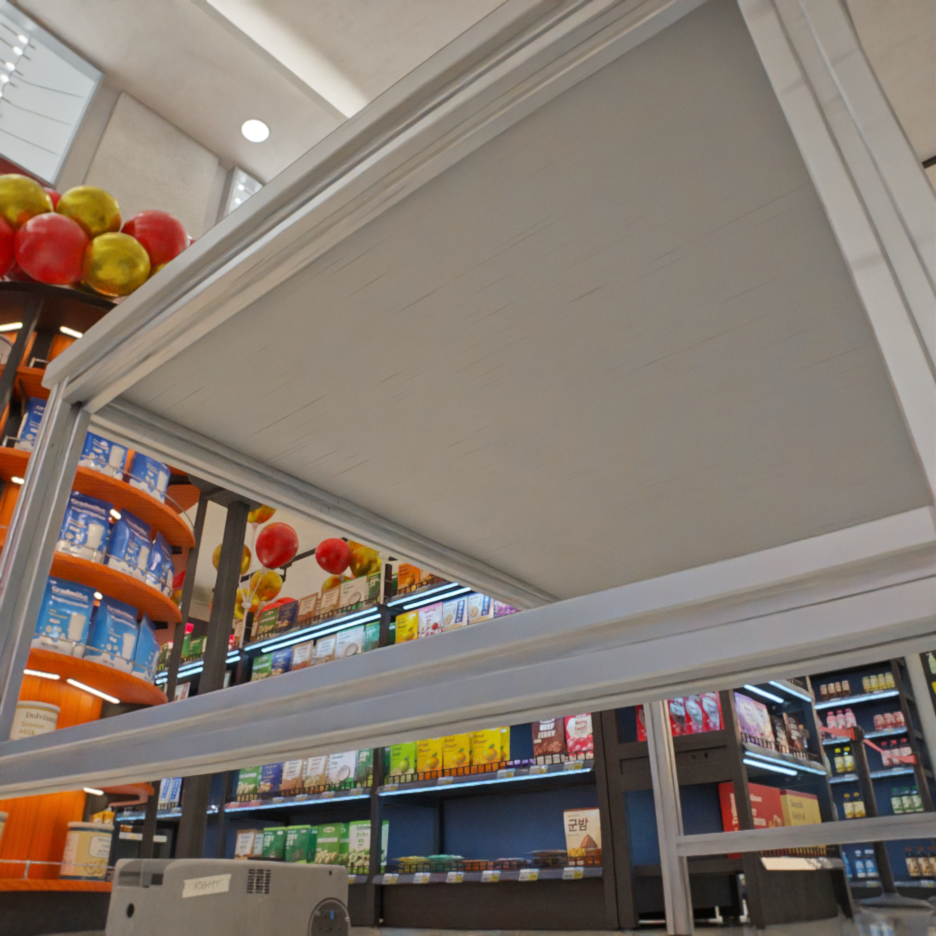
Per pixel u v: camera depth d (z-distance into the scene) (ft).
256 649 13.103
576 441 3.424
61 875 6.981
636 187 2.205
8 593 2.506
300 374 2.976
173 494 10.604
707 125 2.018
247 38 11.302
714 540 4.375
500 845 9.821
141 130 11.757
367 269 2.487
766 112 1.976
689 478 3.732
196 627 21.907
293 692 1.365
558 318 2.702
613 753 7.995
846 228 1.017
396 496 3.875
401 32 11.697
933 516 0.814
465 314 2.680
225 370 2.951
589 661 1.012
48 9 10.666
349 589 12.044
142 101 11.956
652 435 3.385
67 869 6.978
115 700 8.412
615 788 7.830
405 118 1.972
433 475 3.687
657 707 5.781
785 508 4.025
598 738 8.160
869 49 11.882
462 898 8.607
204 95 11.912
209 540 20.020
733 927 7.028
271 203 2.247
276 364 2.921
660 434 3.378
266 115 12.282
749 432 3.369
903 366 0.896
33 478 2.732
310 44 11.843
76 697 7.924
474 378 3.006
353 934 7.227
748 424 3.313
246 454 3.502
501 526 4.195
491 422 3.282
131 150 11.464
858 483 3.789
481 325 2.731
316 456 3.522
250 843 11.261
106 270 8.093
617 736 8.051
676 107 1.971
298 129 12.536
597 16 1.628
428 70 1.929
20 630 2.498
